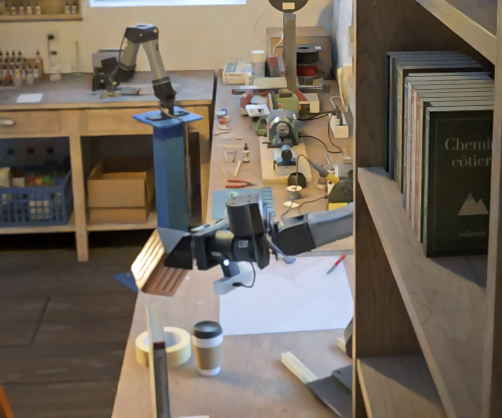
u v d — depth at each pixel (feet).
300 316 7.429
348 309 7.557
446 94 3.811
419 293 3.379
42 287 14.089
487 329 2.204
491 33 2.180
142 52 16.500
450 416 2.690
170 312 7.470
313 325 7.288
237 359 6.783
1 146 16.468
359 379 5.006
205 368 6.516
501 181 2.079
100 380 11.615
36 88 15.245
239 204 5.806
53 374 11.695
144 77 16.083
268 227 5.840
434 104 3.656
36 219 14.949
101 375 11.708
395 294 4.932
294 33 13.588
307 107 13.785
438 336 3.073
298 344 7.011
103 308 13.482
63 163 16.698
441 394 2.811
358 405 5.039
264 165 11.412
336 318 7.405
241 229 5.820
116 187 15.036
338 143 12.522
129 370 6.599
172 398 6.265
